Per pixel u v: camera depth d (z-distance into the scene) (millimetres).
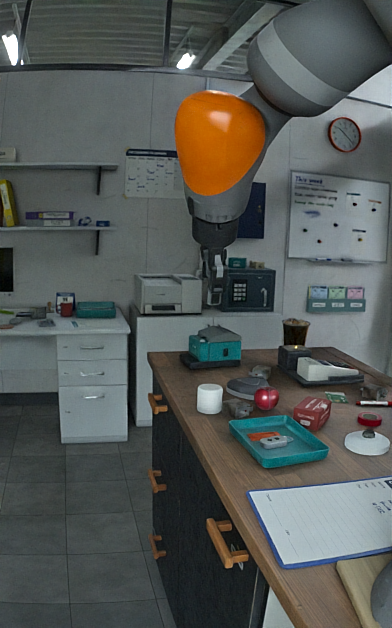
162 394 1583
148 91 3384
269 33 519
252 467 942
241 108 634
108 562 1920
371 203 3973
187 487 1247
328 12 477
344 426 1148
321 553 661
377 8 379
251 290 3517
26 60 5891
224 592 926
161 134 3477
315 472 923
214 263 841
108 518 2259
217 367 1606
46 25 4861
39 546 1975
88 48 5797
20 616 1504
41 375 3626
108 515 2285
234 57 6272
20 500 2333
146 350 3264
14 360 3493
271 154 3702
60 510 2287
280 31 503
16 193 3317
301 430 1083
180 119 655
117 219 3533
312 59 498
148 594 1735
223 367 1609
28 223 3106
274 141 3686
